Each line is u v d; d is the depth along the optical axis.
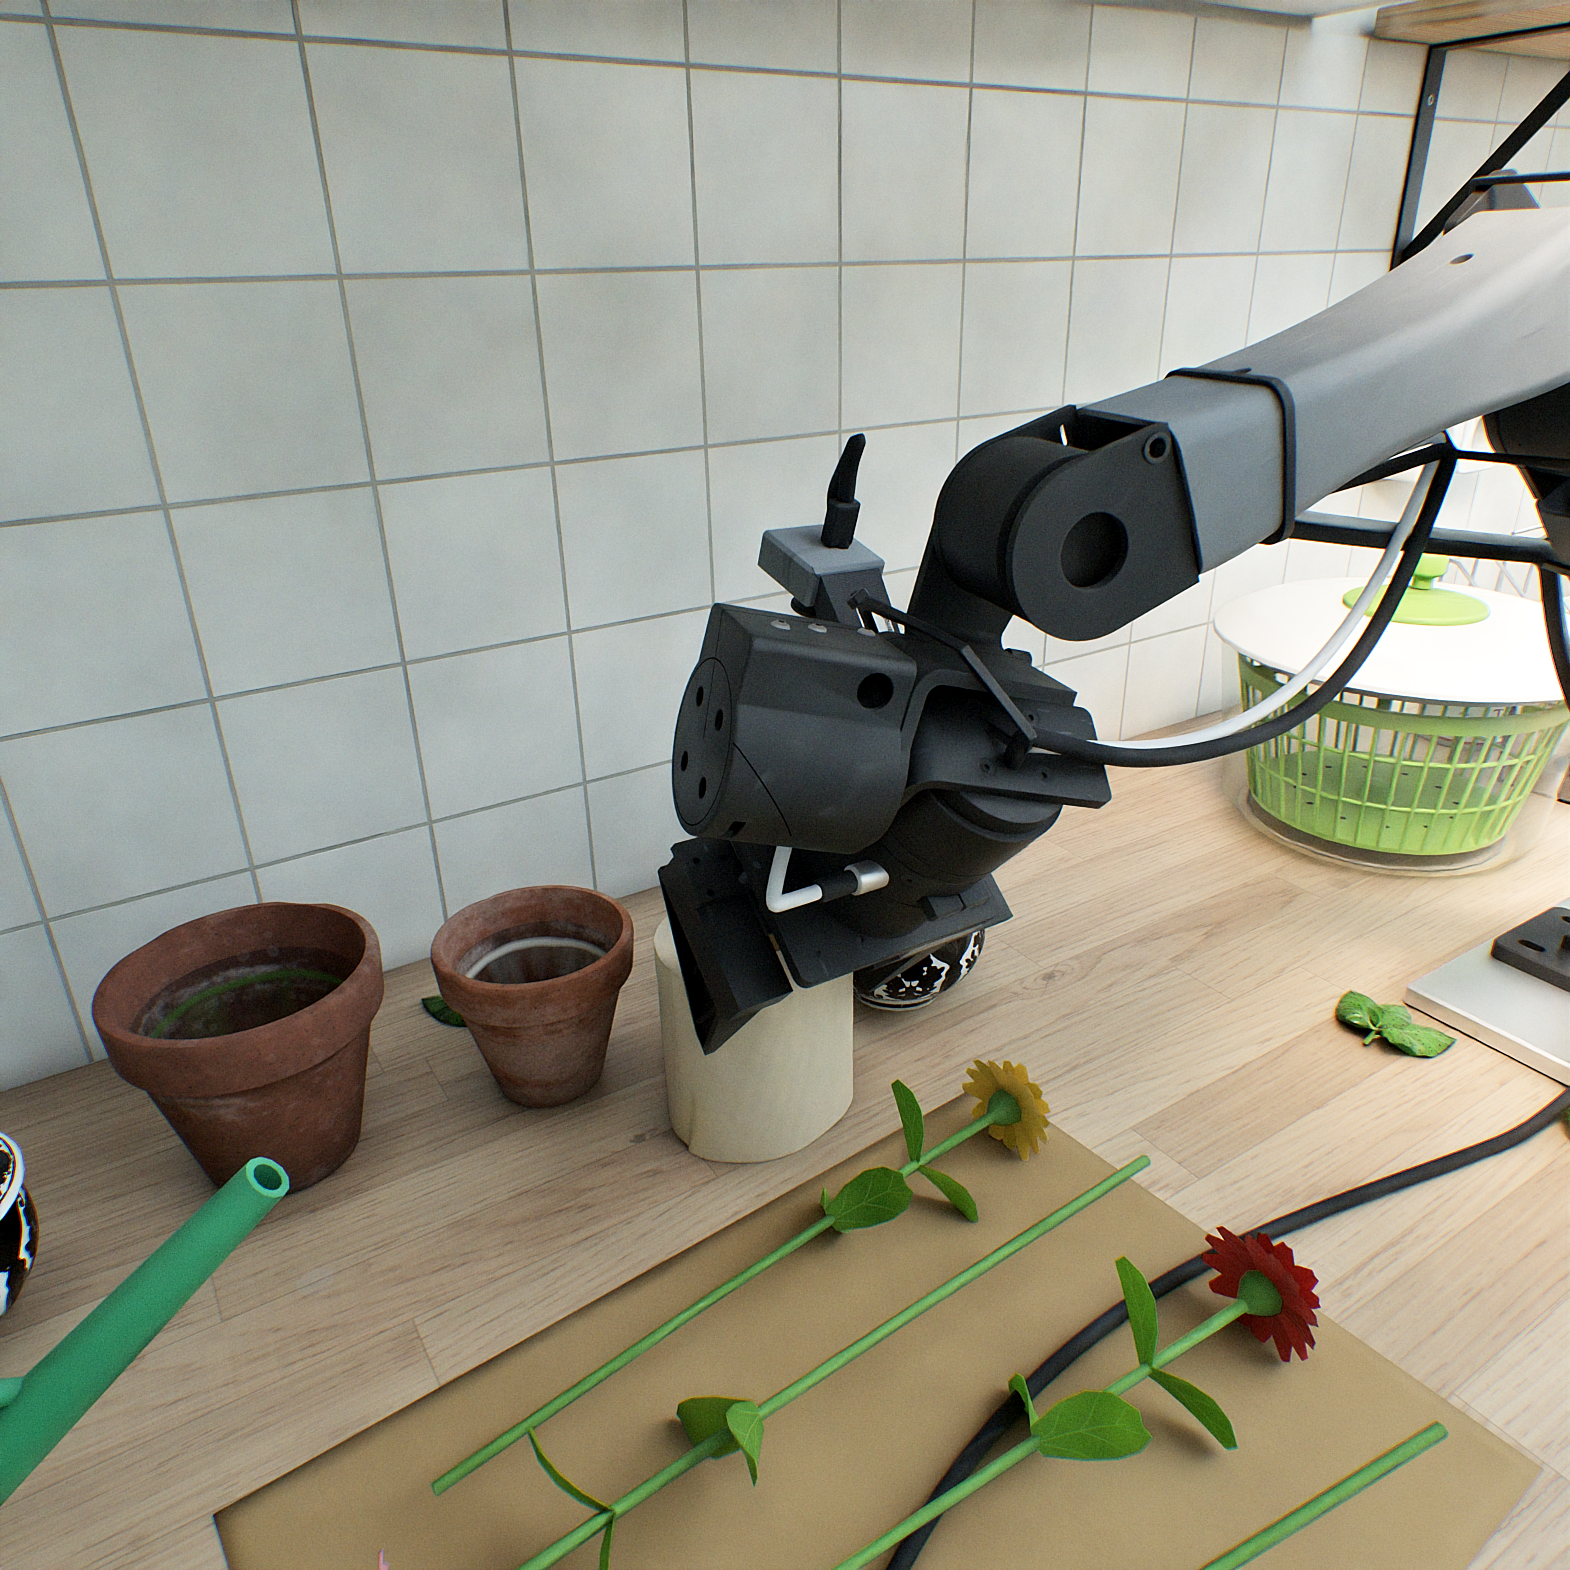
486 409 0.629
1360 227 0.963
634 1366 0.452
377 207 0.568
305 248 0.557
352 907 0.685
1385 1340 0.456
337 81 0.541
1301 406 0.357
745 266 0.682
